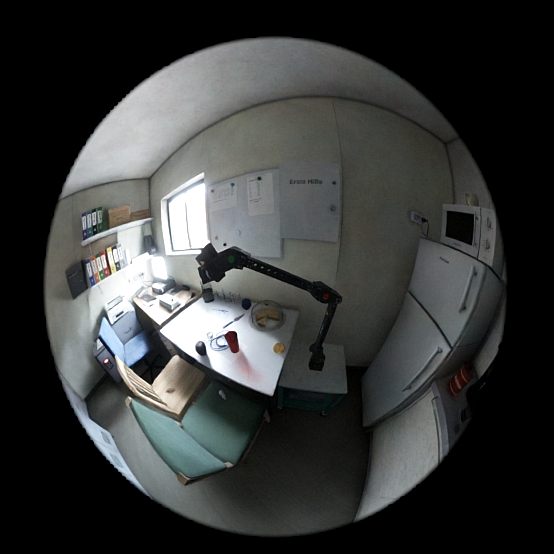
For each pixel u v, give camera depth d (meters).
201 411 0.540
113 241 0.811
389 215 0.608
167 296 1.178
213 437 0.408
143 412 0.197
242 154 0.734
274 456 0.541
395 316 0.848
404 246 0.636
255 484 0.290
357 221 0.719
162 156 0.755
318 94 0.298
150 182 1.094
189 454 0.174
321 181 0.580
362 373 1.159
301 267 0.985
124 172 0.504
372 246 0.743
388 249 0.701
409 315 0.567
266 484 0.297
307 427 0.766
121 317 0.869
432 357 0.250
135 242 1.204
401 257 0.675
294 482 0.308
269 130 0.593
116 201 0.658
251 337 0.858
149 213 1.202
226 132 0.650
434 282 0.352
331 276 0.935
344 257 0.848
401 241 0.635
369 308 0.918
